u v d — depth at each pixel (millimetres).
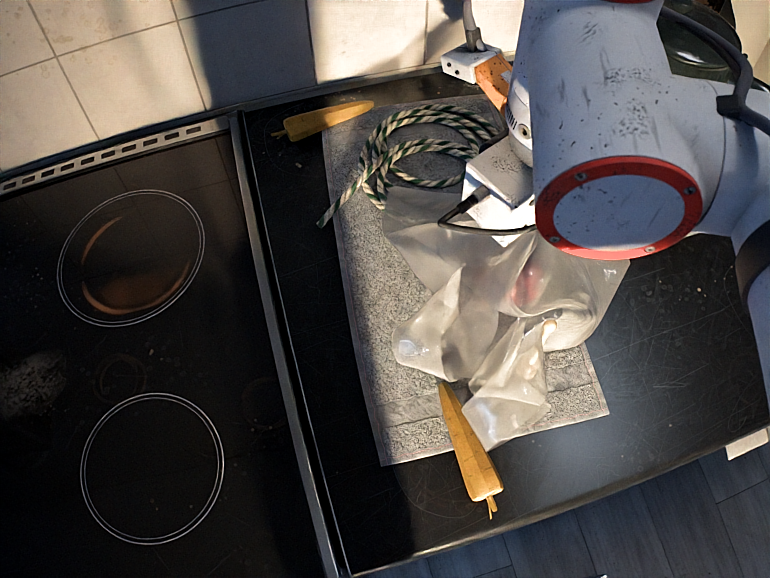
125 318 621
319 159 740
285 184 722
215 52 691
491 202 426
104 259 657
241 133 825
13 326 617
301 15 681
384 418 580
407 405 586
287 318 636
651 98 244
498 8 747
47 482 534
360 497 547
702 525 1360
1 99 633
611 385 596
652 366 605
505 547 1359
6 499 524
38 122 686
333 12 690
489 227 452
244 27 672
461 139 749
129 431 561
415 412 582
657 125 237
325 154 738
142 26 624
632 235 274
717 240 681
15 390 580
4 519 514
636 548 1343
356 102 750
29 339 609
